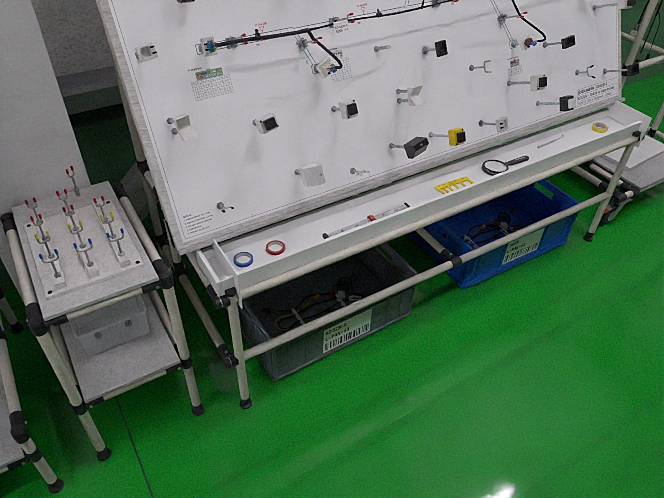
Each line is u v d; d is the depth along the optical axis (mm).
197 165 1461
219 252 1492
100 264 1366
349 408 1827
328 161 1645
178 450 1703
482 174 1900
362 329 2003
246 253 1563
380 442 1742
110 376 1541
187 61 1390
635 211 2654
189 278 2243
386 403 1845
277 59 1500
